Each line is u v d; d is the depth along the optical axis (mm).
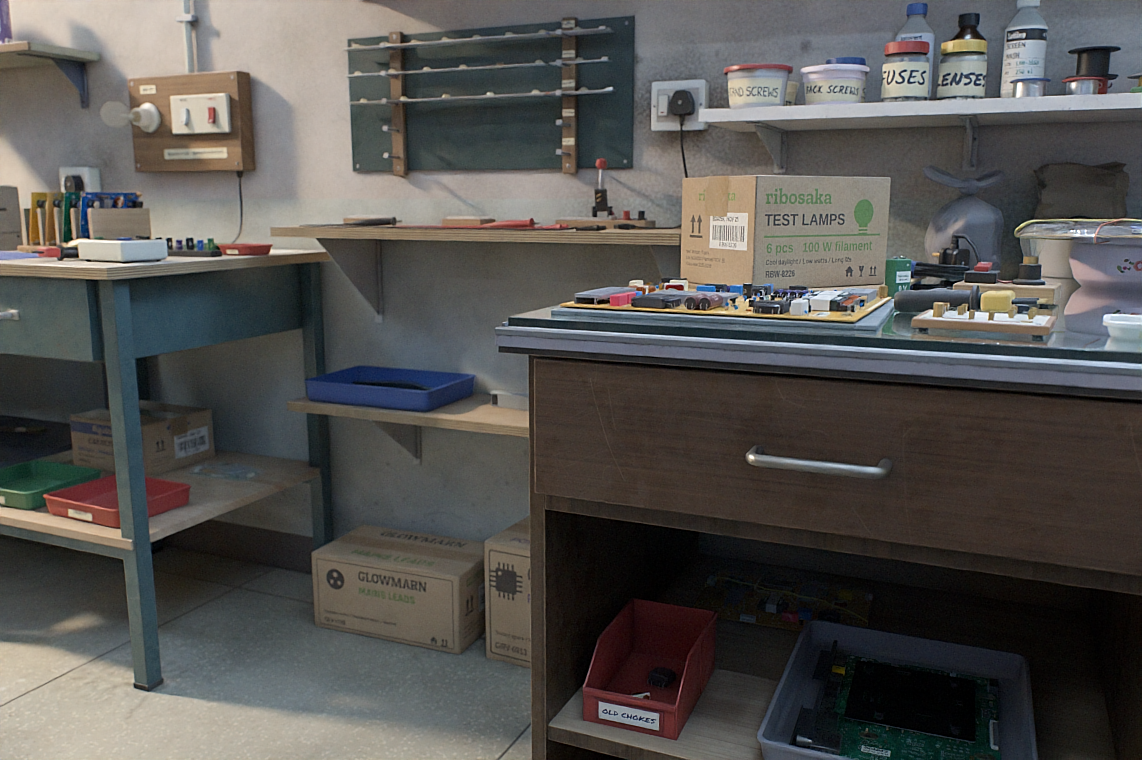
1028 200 1585
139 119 2231
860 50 1652
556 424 934
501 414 1873
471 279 2041
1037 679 1122
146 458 2135
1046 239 1284
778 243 1184
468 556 2026
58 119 2457
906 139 1645
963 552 816
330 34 2082
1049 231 1317
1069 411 748
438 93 1992
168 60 2278
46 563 2439
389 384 2069
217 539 2477
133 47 2315
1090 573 778
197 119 2198
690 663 1027
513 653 1903
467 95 1965
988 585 1351
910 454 802
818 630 1209
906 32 1617
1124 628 982
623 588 1213
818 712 1011
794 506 851
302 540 2358
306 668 1893
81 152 2444
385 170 2076
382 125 2060
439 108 1997
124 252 1720
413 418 1868
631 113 1830
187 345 1873
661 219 1847
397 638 2000
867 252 1254
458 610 1930
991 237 1470
